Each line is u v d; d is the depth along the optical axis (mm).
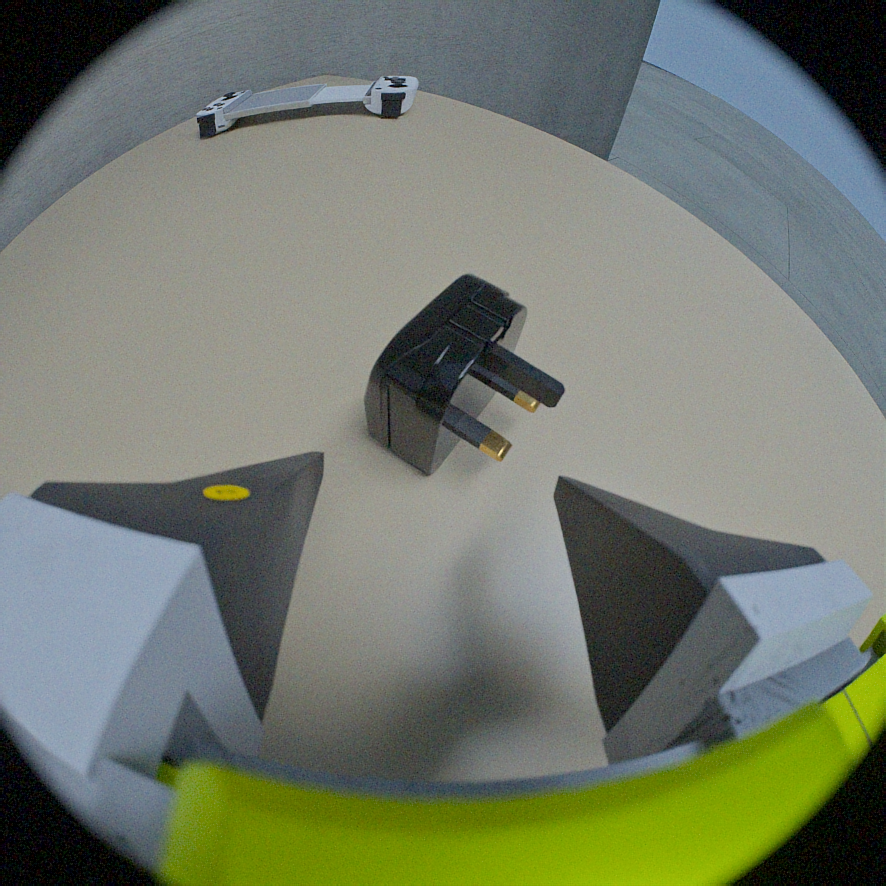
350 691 110
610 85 1091
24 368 146
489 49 645
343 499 138
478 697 113
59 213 231
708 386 182
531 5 547
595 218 242
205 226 204
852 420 198
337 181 232
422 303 183
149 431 140
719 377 187
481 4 492
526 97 891
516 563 134
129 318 166
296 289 181
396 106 290
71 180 280
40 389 142
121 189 239
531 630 124
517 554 136
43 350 153
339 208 216
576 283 203
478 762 103
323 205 217
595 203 254
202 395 150
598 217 243
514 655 120
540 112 994
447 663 118
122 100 250
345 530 134
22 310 167
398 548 133
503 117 334
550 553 137
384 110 292
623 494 150
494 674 117
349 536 133
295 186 228
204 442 141
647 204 272
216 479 61
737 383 188
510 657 120
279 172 238
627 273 215
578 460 154
